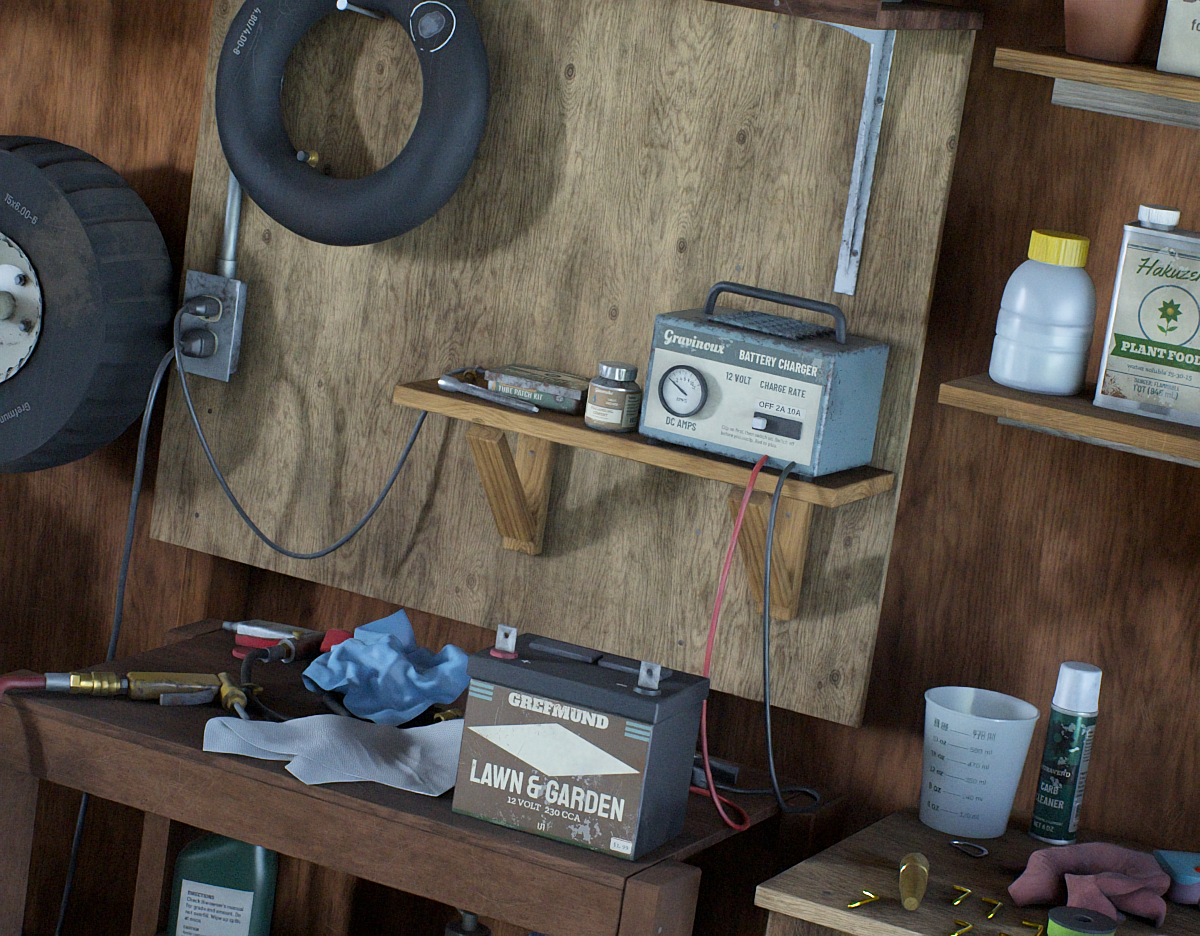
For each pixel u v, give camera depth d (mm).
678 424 3436
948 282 3559
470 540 3733
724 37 3532
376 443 3773
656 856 3228
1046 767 3377
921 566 3607
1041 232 3299
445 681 3574
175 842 3819
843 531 3532
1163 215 3232
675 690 3216
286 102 3777
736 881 3746
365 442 3779
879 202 3475
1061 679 3365
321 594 3947
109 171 3864
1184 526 3473
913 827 3371
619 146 3600
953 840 3347
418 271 3725
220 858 3581
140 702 3484
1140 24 3224
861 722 3555
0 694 3434
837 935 3106
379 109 3725
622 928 3160
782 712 3699
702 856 3762
